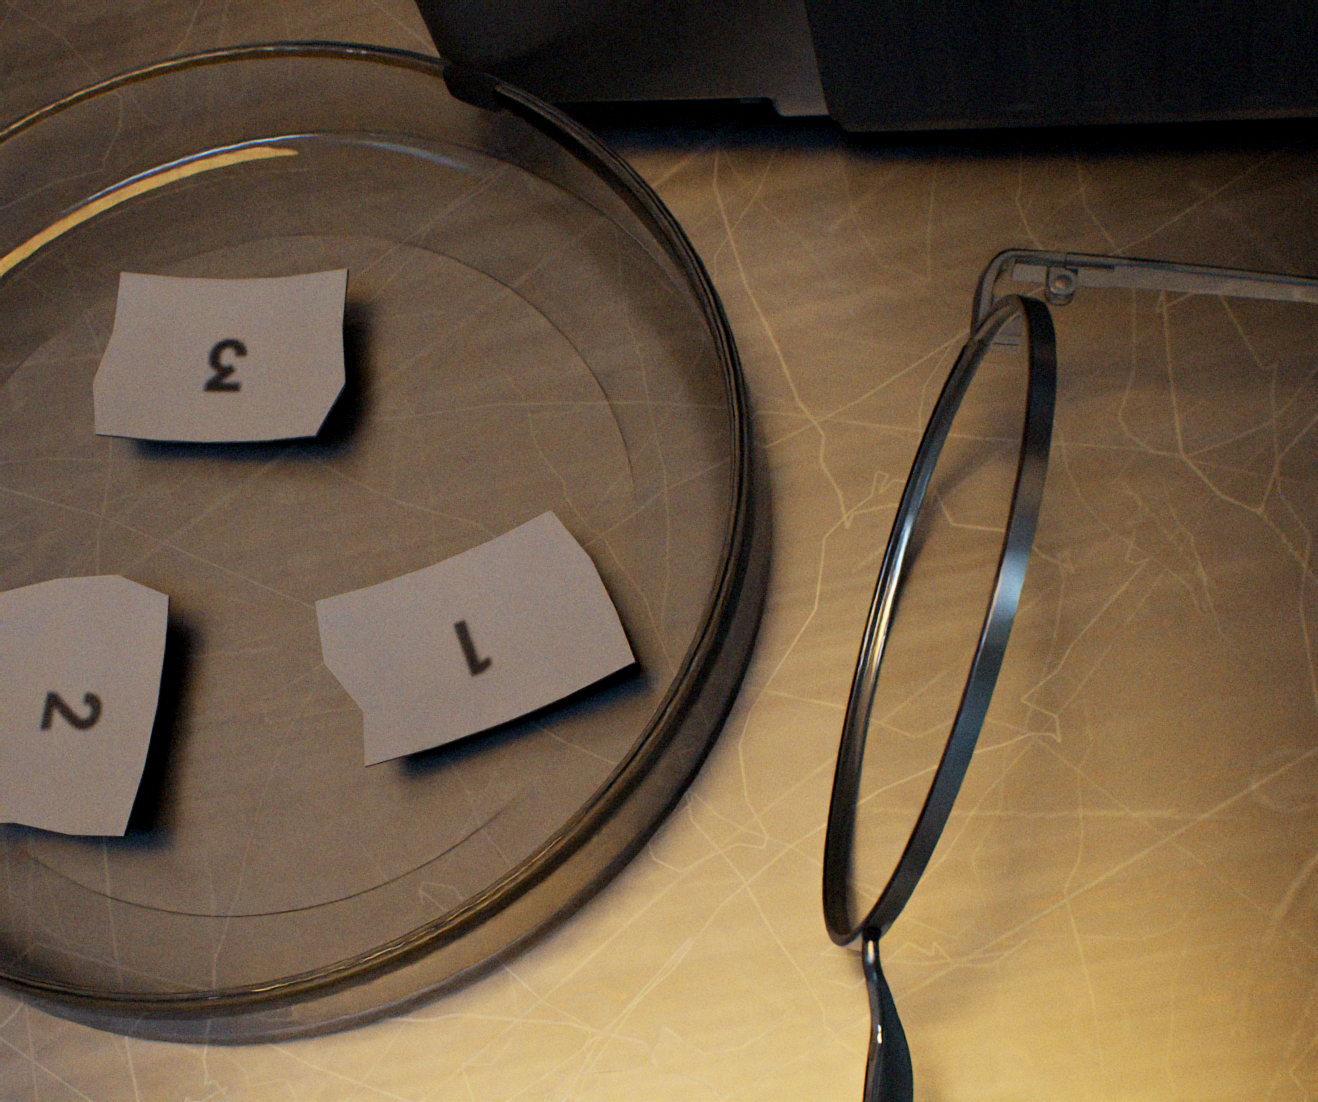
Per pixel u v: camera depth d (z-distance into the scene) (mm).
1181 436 204
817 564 208
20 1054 213
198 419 222
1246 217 208
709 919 201
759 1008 198
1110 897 194
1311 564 198
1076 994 192
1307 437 201
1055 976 193
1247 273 189
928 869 198
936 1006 195
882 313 214
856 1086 194
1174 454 204
